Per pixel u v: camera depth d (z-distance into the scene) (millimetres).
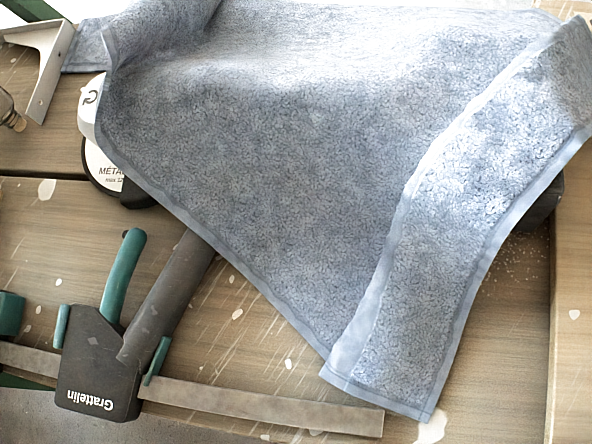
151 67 346
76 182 416
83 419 601
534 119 263
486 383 306
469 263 295
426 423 301
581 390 279
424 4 715
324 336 331
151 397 328
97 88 351
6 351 354
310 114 306
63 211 409
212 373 341
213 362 343
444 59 300
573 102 269
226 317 352
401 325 309
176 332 355
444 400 307
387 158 304
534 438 288
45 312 381
